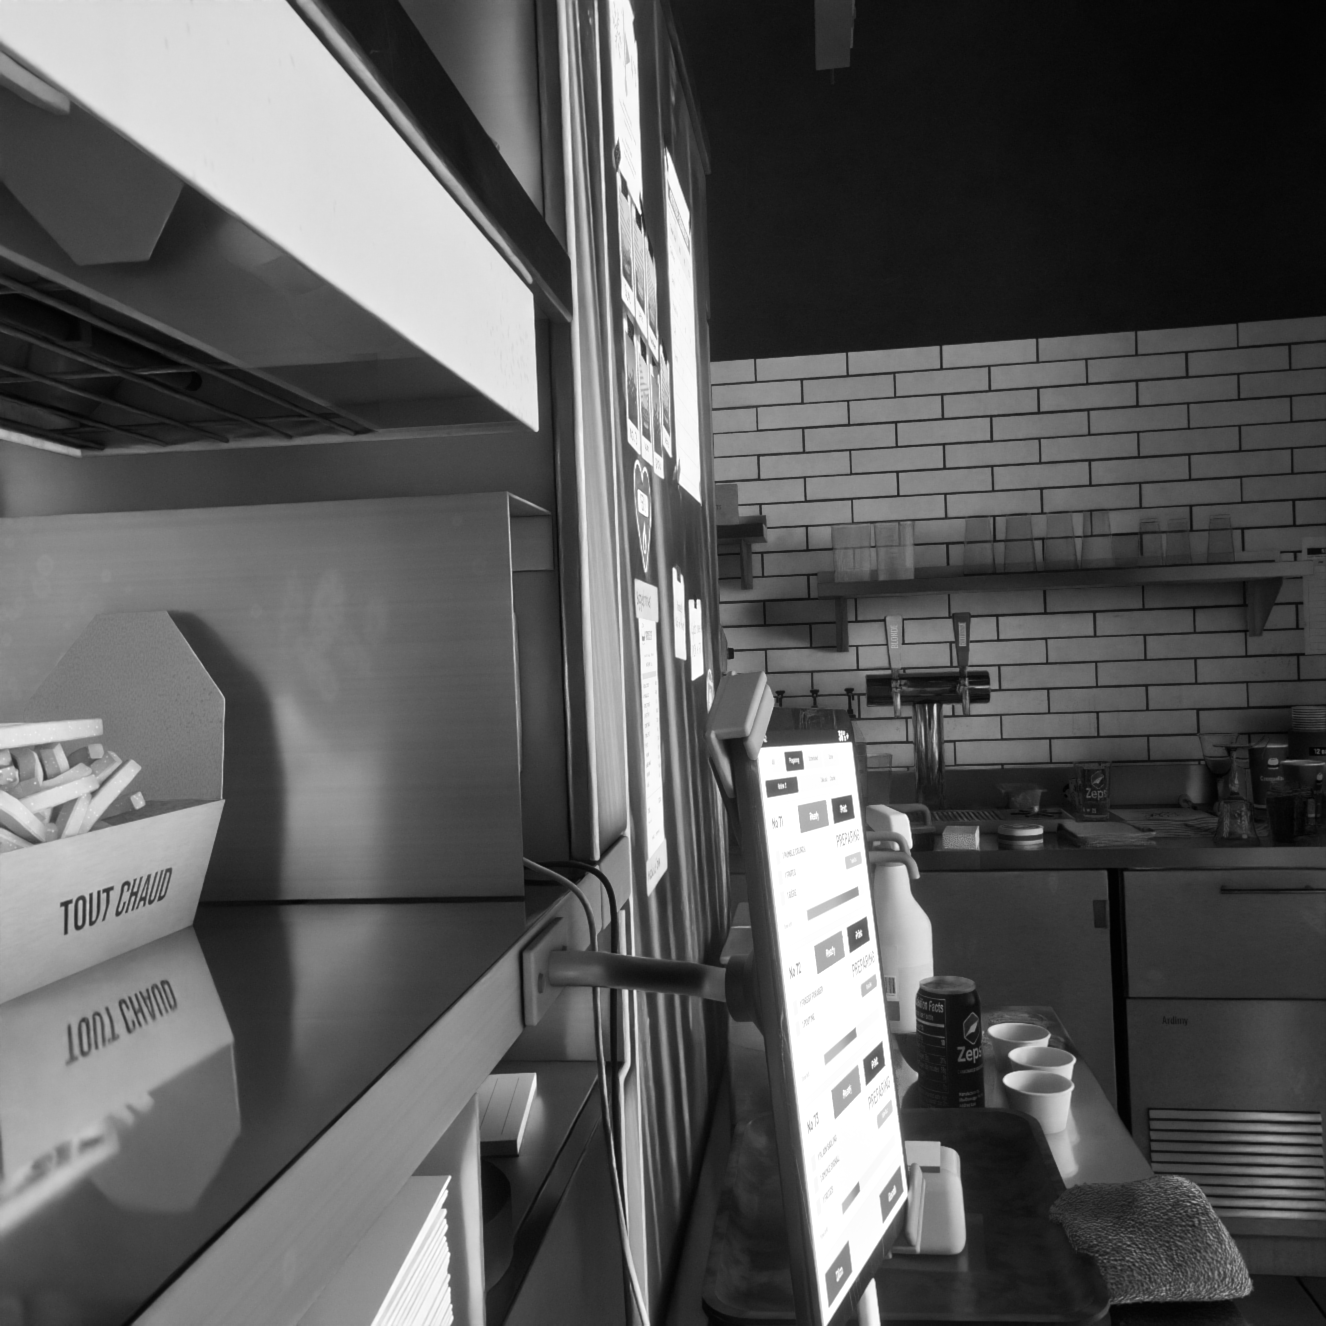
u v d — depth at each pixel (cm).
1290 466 319.9
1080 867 261.1
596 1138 61.3
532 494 65.1
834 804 54.7
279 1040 36.7
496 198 48.6
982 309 329.0
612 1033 61.5
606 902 65.7
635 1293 56.4
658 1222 83.7
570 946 56.9
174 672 55.9
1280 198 319.1
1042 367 327.3
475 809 56.3
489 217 47.8
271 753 57.5
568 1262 54.3
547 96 63.8
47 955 44.2
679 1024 98.3
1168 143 322.3
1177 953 258.9
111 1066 35.1
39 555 58.8
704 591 132.0
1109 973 260.7
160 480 67.7
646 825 84.8
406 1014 38.8
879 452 333.1
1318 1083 257.3
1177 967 258.9
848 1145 50.1
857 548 334.7
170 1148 29.0
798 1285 44.2
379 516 56.6
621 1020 70.7
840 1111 49.6
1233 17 319.8
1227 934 257.6
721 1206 94.6
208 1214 25.5
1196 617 323.4
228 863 57.9
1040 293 327.0
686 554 115.9
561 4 63.6
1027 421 328.0
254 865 57.7
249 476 67.1
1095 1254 83.7
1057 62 325.5
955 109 329.0
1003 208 327.9
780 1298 84.0
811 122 333.9
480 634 56.1
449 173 43.2
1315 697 320.1
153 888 50.1
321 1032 37.3
